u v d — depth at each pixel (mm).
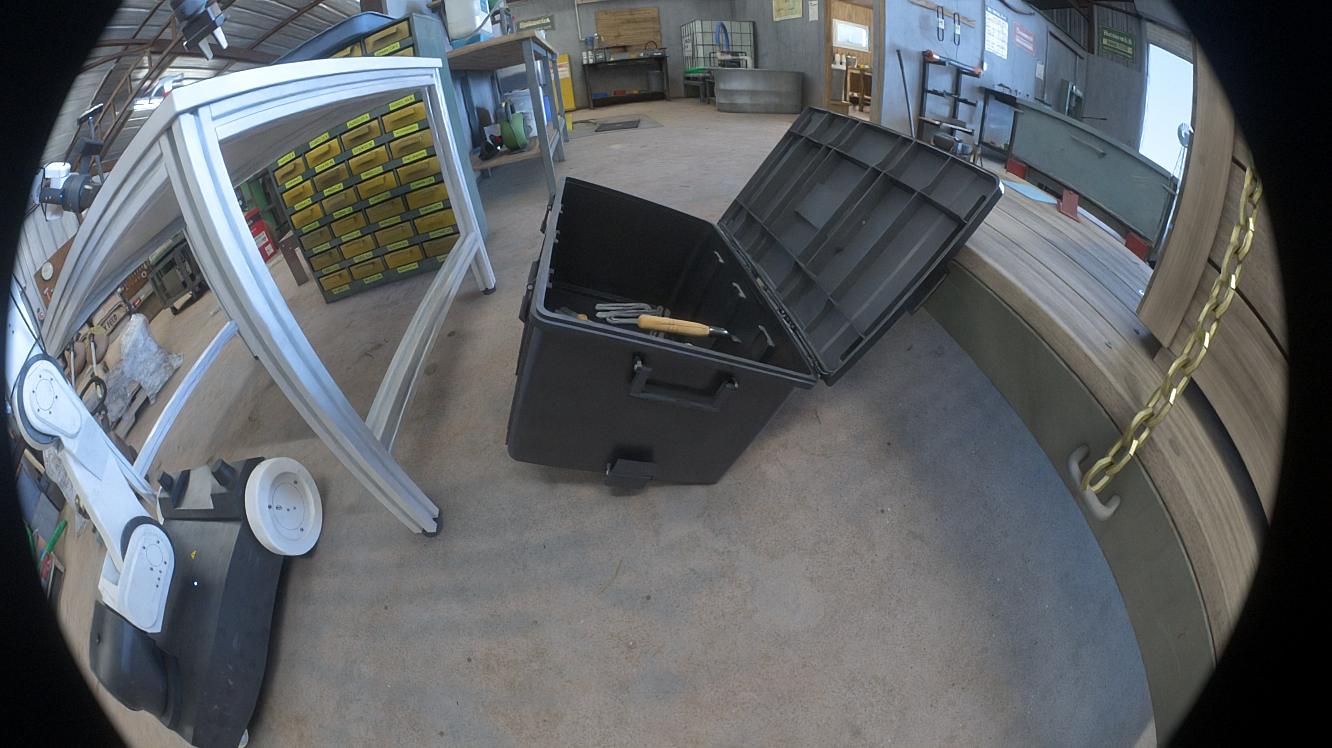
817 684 394
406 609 506
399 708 374
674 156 2399
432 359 997
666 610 509
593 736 372
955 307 432
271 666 364
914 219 446
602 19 5228
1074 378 247
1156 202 477
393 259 1345
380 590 527
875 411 734
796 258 613
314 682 370
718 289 805
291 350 333
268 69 216
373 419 530
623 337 409
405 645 458
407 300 1281
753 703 391
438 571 562
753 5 4507
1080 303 287
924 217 431
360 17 685
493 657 458
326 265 1298
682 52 5742
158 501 404
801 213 658
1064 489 494
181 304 2725
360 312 1278
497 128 2310
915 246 438
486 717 385
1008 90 2623
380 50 824
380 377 964
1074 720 168
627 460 550
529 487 686
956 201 390
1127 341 229
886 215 501
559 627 496
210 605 294
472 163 1868
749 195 851
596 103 6370
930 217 422
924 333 898
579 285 959
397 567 563
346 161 1053
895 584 478
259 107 237
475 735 361
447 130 858
